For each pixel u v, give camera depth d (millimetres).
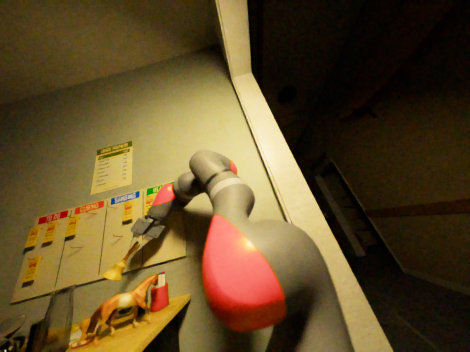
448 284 1791
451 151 1402
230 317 224
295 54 1957
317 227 736
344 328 247
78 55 1490
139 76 1621
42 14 1223
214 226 330
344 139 2641
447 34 1221
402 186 1931
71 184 1184
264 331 704
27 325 852
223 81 1412
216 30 1386
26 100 1717
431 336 1300
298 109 2975
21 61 1446
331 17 1685
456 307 1526
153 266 874
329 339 234
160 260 863
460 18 1141
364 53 1874
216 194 438
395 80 1645
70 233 966
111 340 539
